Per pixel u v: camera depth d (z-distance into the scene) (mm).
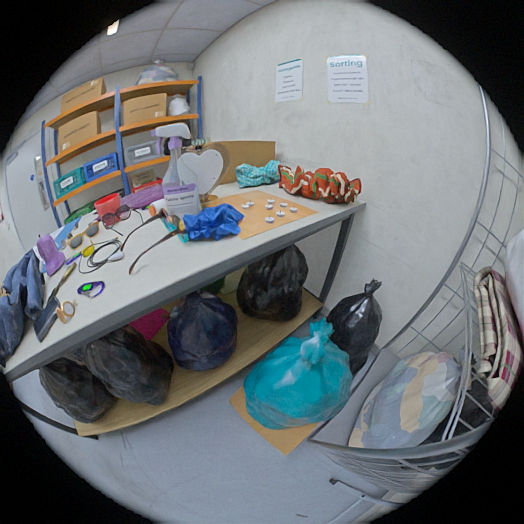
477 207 230
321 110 600
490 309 125
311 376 310
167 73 802
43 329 112
